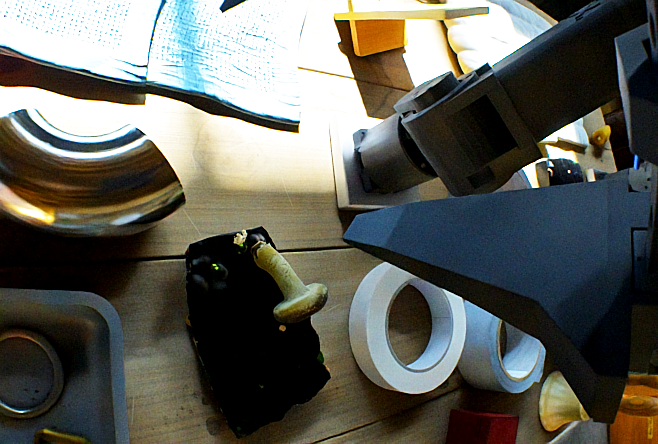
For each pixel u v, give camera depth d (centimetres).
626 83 5.0
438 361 34.1
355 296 33.4
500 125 24.0
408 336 36.1
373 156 32.3
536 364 39.1
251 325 26.5
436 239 10.4
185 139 28.6
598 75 19.8
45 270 21.8
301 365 27.8
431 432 35.5
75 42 24.0
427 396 36.0
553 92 21.2
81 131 24.5
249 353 26.0
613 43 18.7
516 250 9.3
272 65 33.3
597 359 6.7
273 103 32.6
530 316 8.6
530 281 8.5
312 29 37.2
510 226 9.9
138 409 23.1
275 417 26.0
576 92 20.7
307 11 37.4
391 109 40.7
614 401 6.8
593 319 7.3
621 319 7.0
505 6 59.9
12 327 19.4
